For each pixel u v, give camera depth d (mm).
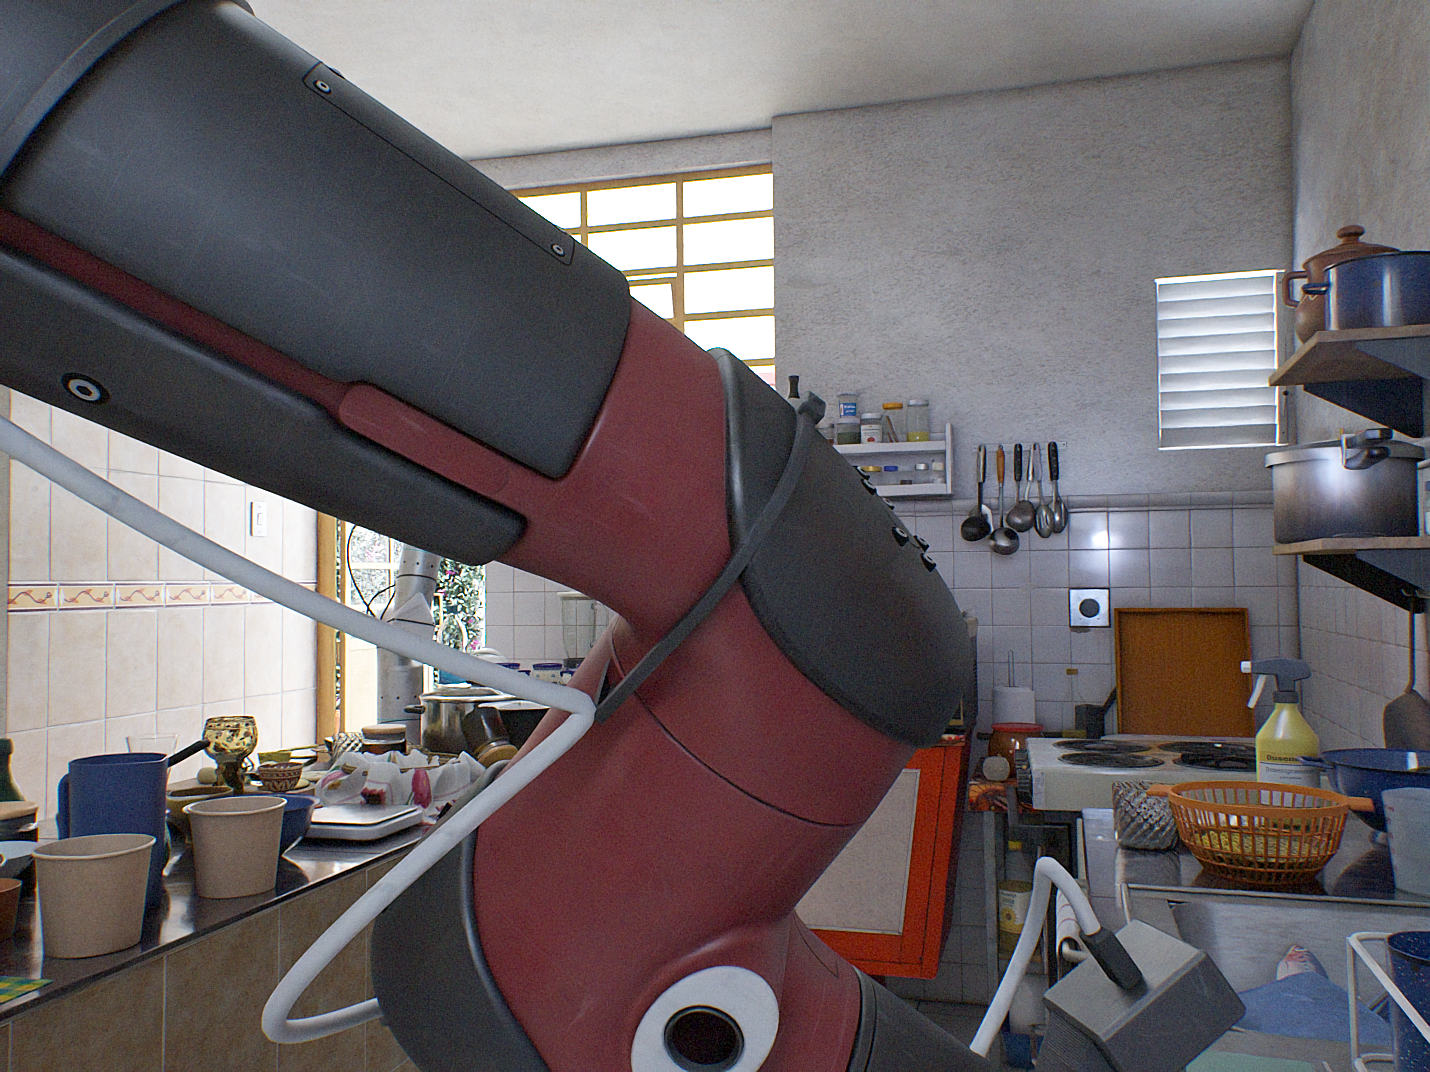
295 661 4322
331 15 3218
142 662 3615
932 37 3373
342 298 227
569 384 245
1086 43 3429
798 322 3883
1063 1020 385
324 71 245
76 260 220
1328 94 3039
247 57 230
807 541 270
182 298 220
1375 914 1344
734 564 261
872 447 3700
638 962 307
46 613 3286
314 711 4426
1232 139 3562
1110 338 3632
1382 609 2568
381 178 235
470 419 238
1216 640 3495
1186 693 3480
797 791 291
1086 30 3348
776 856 300
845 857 3312
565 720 317
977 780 3237
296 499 258
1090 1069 367
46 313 219
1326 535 2112
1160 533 3571
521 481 248
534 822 313
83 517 3411
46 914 1312
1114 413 3622
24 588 3218
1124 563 3594
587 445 250
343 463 240
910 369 3784
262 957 1514
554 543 258
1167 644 3526
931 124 3792
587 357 248
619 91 3713
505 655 4106
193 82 220
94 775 1446
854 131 3855
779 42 3390
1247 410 3542
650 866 299
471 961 312
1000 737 3311
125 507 243
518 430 241
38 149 208
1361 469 2090
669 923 303
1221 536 3527
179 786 2296
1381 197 2558
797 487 271
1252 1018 1205
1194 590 3542
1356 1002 880
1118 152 3643
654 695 294
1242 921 1377
